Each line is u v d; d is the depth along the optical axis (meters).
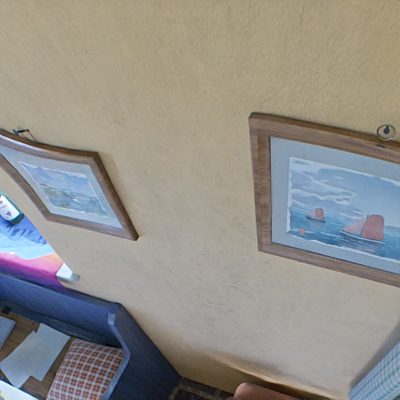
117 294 1.217
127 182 0.647
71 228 0.888
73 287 1.314
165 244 0.808
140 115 0.488
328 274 0.697
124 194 0.685
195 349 1.501
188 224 0.707
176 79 0.417
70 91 0.491
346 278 0.689
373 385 0.916
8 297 1.792
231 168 0.537
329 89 0.370
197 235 0.731
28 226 1.288
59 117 0.542
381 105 0.366
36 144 0.607
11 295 1.721
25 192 0.755
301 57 0.349
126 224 0.753
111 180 0.655
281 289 0.810
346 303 0.769
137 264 0.951
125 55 0.415
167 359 1.848
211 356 1.515
